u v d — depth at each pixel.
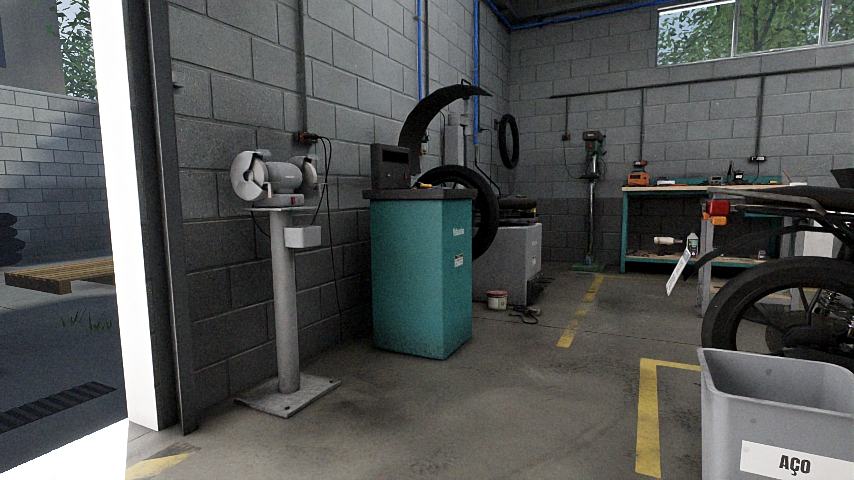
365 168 2.770
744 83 4.403
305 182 1.936
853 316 1.362
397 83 3.076
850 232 1.374
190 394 1.622
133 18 1.500
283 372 1.882
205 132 1.766
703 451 1.155
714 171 4.595
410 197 2.238
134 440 1.583
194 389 1.636
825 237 3.771
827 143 4.165
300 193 1.936
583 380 2.031
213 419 1.724
